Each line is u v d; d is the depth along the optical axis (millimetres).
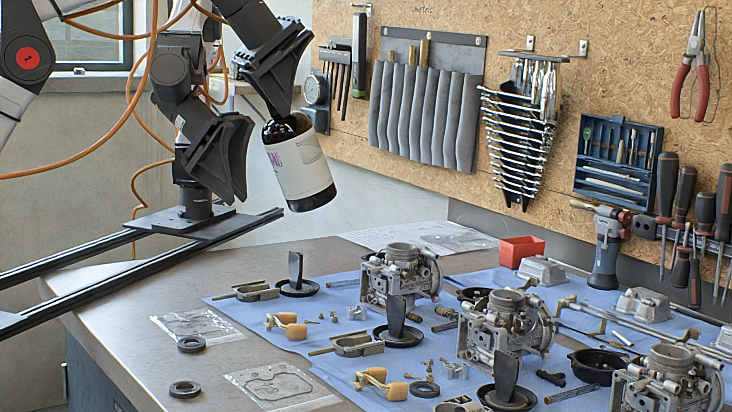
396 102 1940
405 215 2060
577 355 1147
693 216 1369
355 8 2091
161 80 1242
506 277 1524
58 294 1331
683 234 1363
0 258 2689
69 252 1471
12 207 2675
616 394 989
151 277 1431
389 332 1219
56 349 2854
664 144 1402
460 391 1069
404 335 1218
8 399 2801
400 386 1027
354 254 1620
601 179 1512
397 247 1349
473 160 1784
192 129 1297
